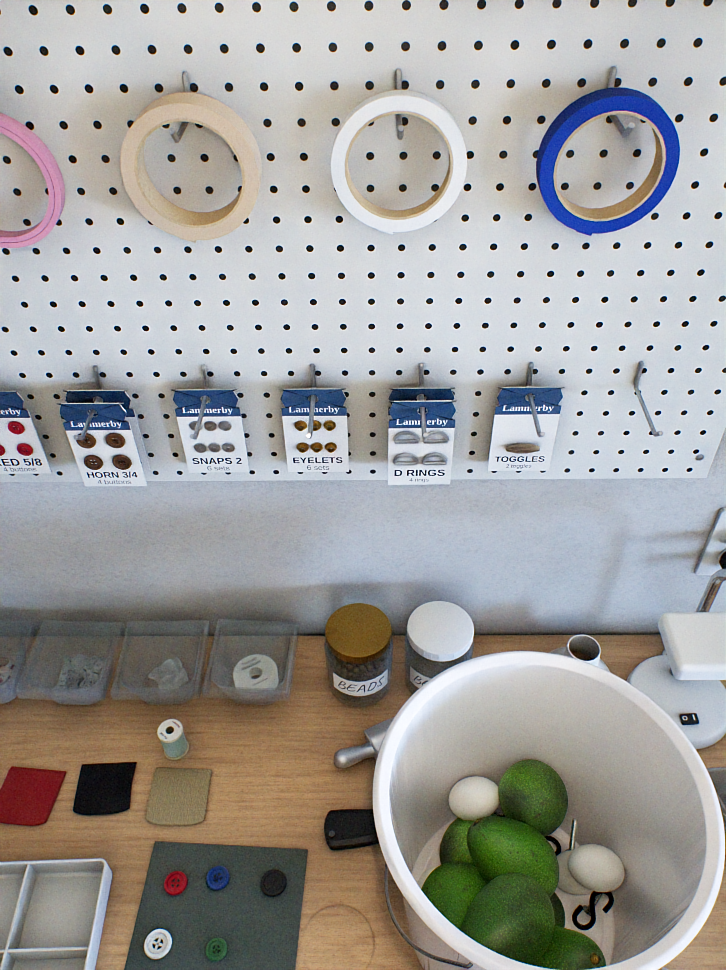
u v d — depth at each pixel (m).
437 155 0.621
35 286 0.701
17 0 0.549
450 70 0.578
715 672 0.724
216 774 0.955
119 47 0.569
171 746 0.947
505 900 0.698
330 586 1.030
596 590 1.032
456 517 0.940
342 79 0.583
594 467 0.846
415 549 0.979
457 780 0.858
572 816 0.873
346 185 0.606
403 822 0.777
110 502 0.926
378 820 0.646
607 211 0.624
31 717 1.012
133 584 1.029
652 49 0.568
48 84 0.586
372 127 0.606
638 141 0.612
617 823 0.809
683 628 0.751
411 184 0.637
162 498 0.921
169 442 0.825
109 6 0.551
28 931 0.833
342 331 0.731
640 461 0.840
